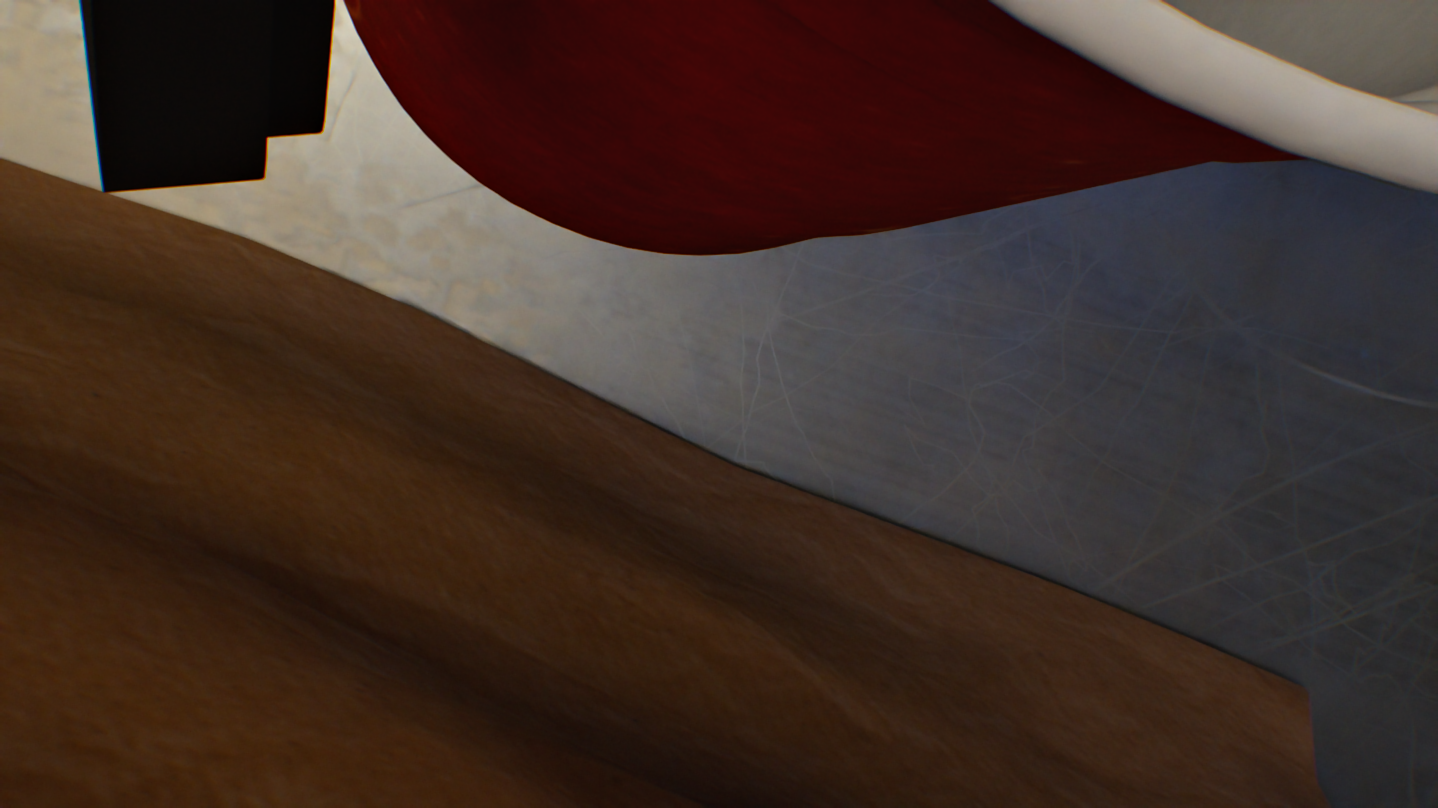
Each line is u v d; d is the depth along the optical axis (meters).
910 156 0.108
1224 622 0.293
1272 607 0.292
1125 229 0.282
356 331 0.266
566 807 0.152
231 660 0.153
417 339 0.272
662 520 0.255
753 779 0.201
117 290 0.245
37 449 0.193
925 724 0.229
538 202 0.160
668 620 0.221
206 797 0.136
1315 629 0.293
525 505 0.231
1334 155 0.067
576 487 0.246
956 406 0.287
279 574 0.194
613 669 0.211
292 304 0.265
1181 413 0.287
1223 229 0.282
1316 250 0.283
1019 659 0.258
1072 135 0.092
